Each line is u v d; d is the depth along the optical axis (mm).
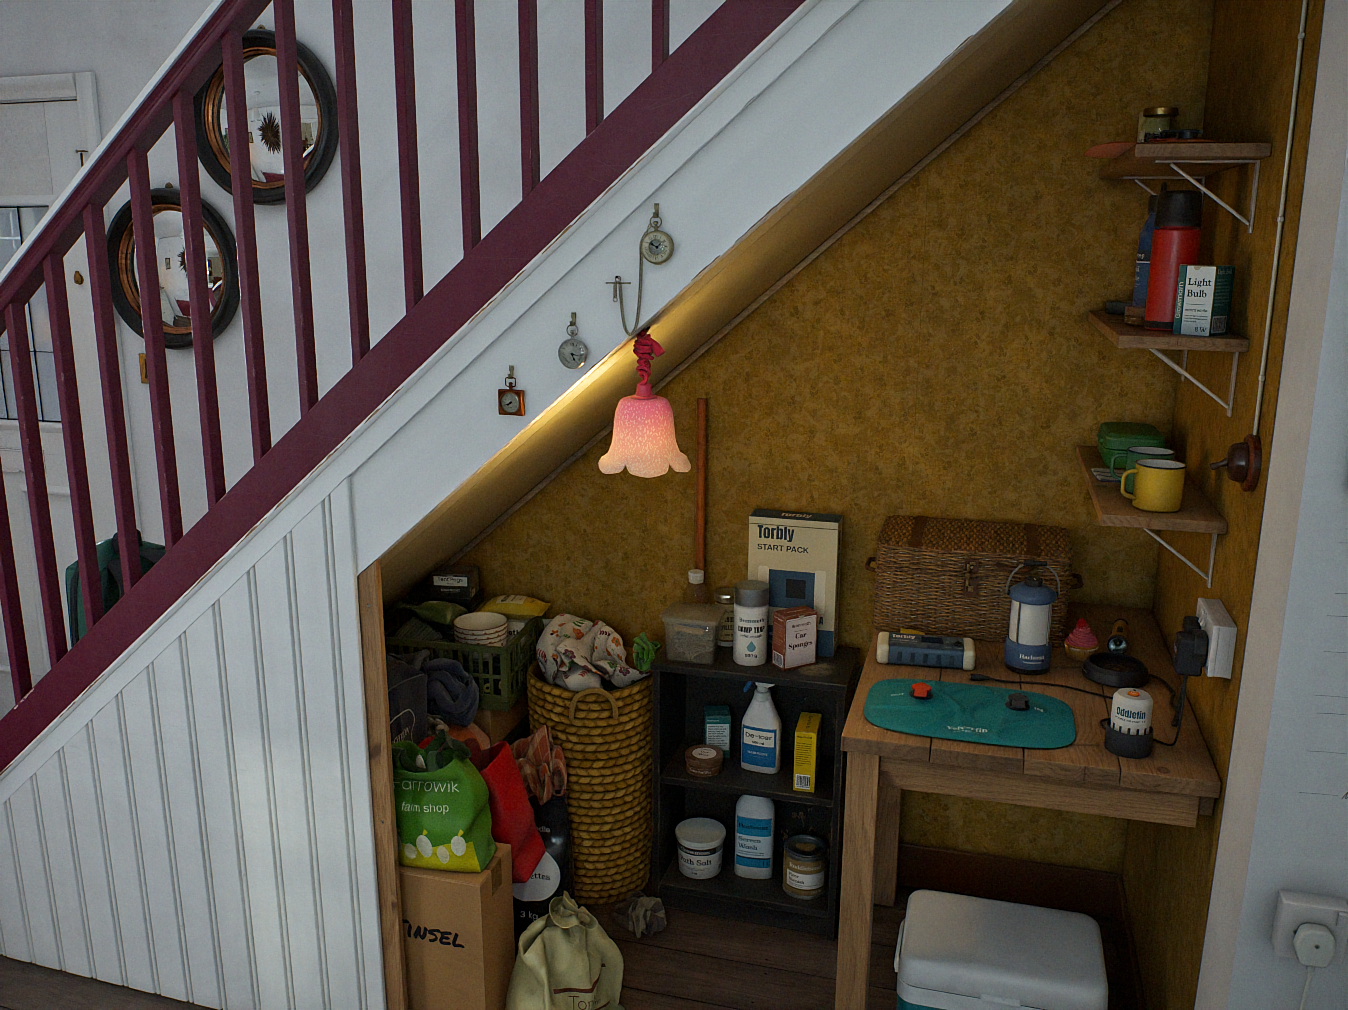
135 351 3135
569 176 1707
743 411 2670
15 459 3343
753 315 2612
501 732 2724
